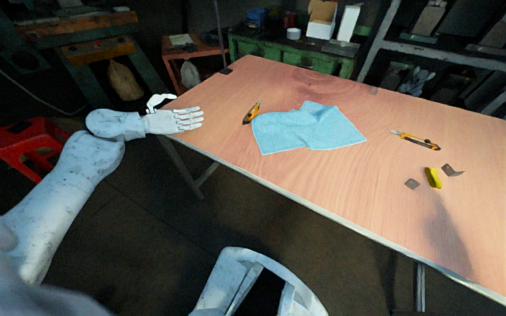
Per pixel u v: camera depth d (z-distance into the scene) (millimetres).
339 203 527
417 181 534
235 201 1397
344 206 521
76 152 395
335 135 707
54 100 2193
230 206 1370
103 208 1339
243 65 1092
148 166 1593
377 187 564
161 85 2207
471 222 499
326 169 605
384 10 1440
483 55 1024
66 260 1121
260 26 1477
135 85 2130
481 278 415
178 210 1341
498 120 796
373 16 1495
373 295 1041
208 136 694
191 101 840
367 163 625
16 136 1153
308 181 573
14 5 3366
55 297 75
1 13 1337
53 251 308
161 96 540
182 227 1263
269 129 708
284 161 623
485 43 1037
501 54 1025
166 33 2730
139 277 1073
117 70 1950
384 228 483
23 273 248
